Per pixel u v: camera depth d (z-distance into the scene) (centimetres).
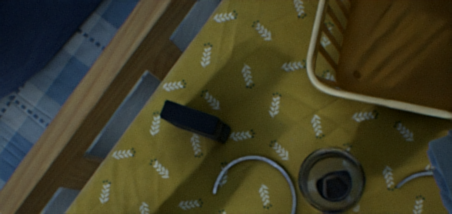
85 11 103.8
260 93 63.6
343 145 62.6
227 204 63.5
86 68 105.8
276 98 63.4
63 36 103.8
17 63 99.2
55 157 85.4
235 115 63.7
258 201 63.2
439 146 13.7
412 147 61.9
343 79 62.3
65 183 94.5
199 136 64.0
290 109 63.2
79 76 105.9
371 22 62.4
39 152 85.4
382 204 62.0
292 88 63.3
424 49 61.8
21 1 90.1
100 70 85.0
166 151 64.3
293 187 62.7
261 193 63.2
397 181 62.0
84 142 89.6
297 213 62.8
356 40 62.5
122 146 64.8
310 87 63.1
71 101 85.2
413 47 61.9
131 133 64.8
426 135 61.9
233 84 63.9
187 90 64.3
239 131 63.6
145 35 84.8
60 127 85.3
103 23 105.7
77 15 103.1
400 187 61.9
